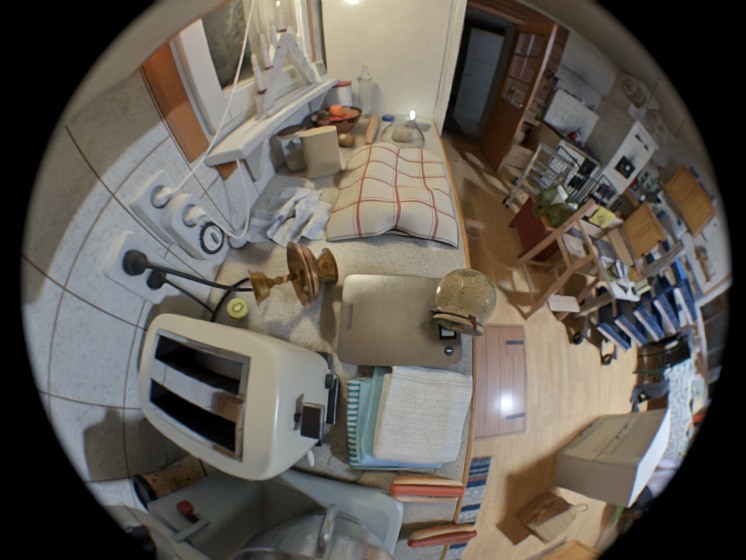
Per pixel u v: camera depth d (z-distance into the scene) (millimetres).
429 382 295
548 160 1758
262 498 168
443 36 428
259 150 376
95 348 84
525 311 1297
